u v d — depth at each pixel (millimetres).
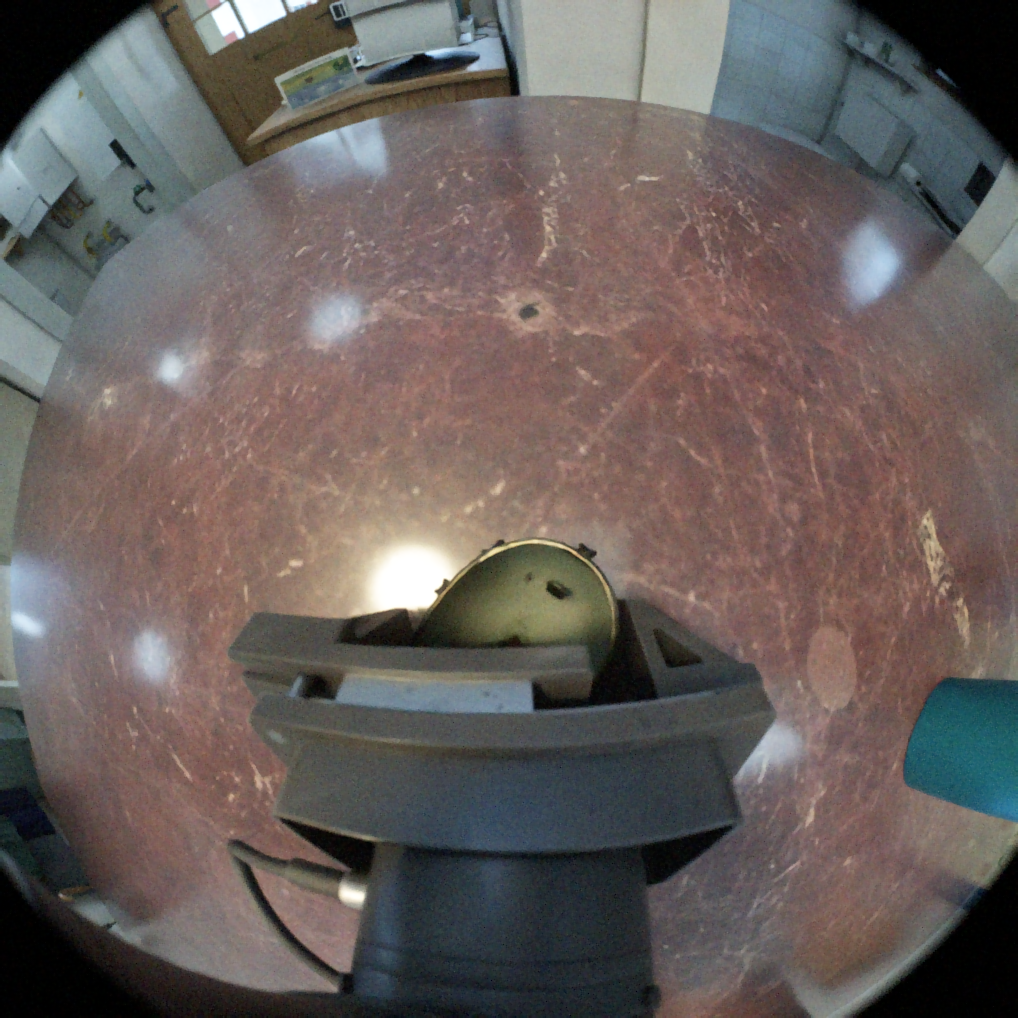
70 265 1159
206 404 182
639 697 108
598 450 155
